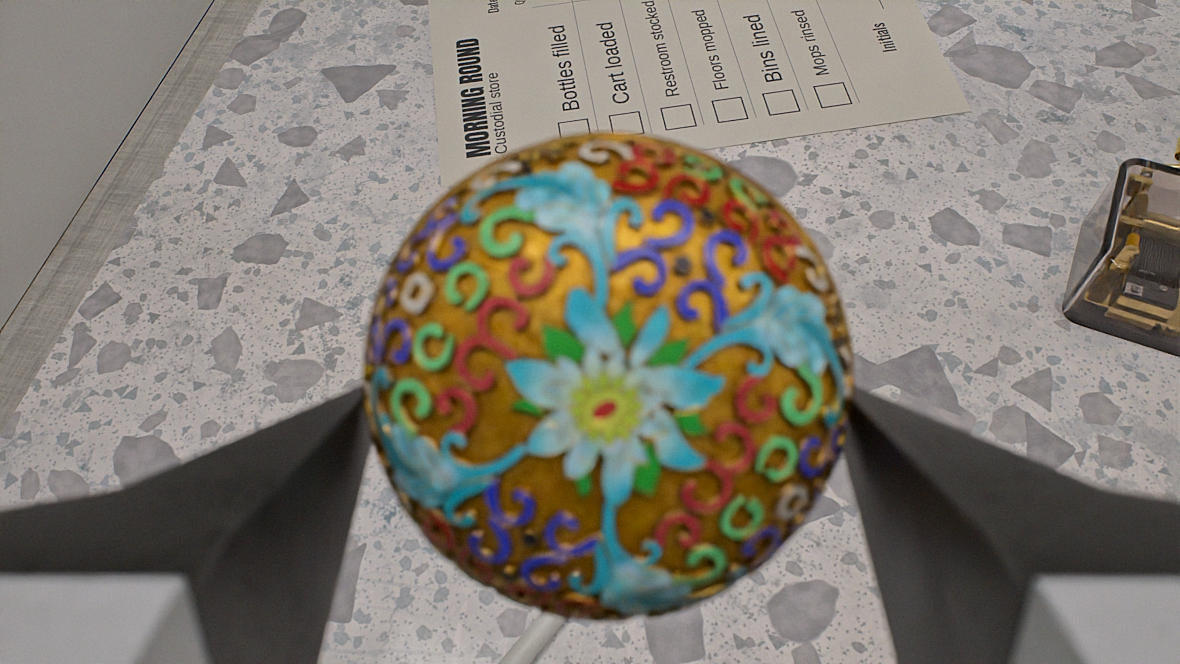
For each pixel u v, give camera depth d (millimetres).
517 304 109
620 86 497
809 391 113
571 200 111
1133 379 387
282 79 517
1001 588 79
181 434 400
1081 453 371
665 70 502
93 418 407
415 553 365
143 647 68
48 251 459
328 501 114
